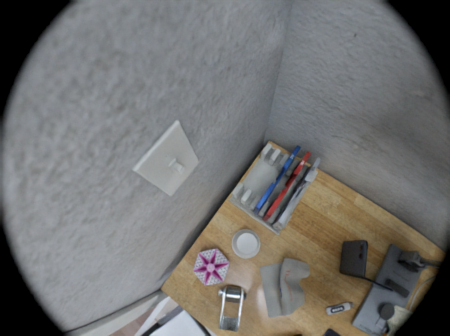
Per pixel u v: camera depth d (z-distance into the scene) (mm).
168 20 136
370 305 463
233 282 523
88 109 125
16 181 104
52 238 152
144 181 229
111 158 167
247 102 363
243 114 381
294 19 302
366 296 477
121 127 158
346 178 577
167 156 228
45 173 121
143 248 333
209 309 503
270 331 475
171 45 153
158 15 127
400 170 414
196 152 301
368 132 395
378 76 291
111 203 199
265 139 687
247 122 429
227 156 444
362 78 312
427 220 473
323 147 530
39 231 137
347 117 400
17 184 105
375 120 361
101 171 165
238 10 192
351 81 330
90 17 93
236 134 412
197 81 208
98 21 98
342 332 460
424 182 390
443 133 279
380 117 348
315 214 573
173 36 149
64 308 214
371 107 345
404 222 554
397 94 292
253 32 242
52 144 115
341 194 589
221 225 577
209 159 362
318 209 578
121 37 115
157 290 610
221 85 253
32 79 85
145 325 1204
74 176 143
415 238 527
